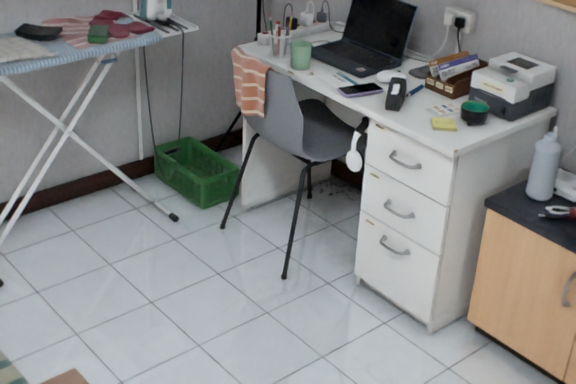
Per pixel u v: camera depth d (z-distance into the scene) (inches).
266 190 147.27
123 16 131.10
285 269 128.38
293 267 131.76
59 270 128.32
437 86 118.13
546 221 104.99
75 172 145.37
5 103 131.77
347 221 144.31
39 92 134.84
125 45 121.92
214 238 137.89
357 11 131.79
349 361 113.35
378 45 129.14
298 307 123.05
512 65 112.95
